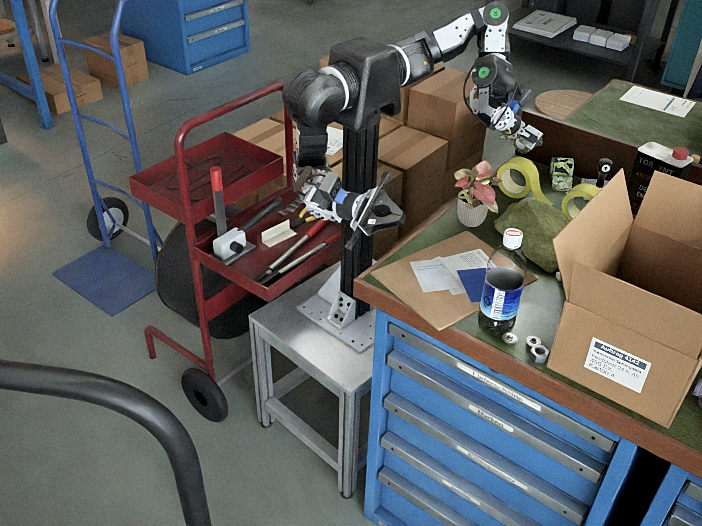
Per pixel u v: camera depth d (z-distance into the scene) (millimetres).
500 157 3687
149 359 2445
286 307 1969
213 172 1760
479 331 1325
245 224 1915
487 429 1490
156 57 4590
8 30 4462
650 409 1148
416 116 2891
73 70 4211
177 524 1935
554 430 1363
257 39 5038
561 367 1229
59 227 3080
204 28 4464
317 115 1406
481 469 1570
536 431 1381
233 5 4543
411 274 1453
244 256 1906
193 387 2174
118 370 2399
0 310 2631
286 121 1998
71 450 2125
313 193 1395
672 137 2048
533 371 1243
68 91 2506
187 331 2564
